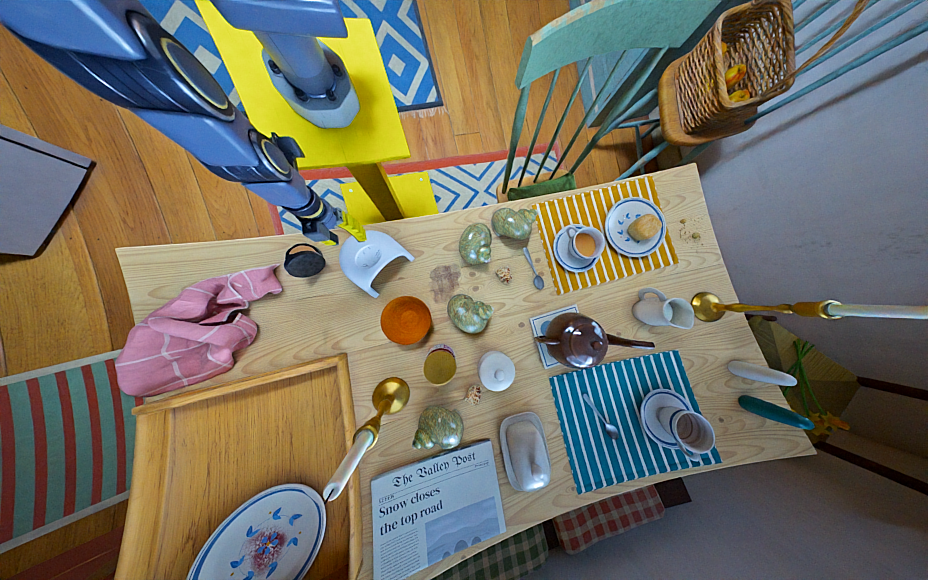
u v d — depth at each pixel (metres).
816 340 1.219
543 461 0.515
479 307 0.525
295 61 0.483
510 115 1.493
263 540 0.483
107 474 1.101
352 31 0.614
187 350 0.484
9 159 1.059
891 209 1.027
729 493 0.995
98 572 0.854
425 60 1.435
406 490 0.525
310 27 0.439
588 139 1.556
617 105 0.728
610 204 0.667
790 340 1.066
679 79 1.091
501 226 0.562
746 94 1.051
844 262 1.111
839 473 1.071
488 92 1.484
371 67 0.613
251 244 0.533
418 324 0.554
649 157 1.212
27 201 1.093
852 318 1.134
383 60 1.399
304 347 0.527
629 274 0.655
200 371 0.492
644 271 0.662
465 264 0.595
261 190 0.264
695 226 0.698
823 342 1.207
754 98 0.979
